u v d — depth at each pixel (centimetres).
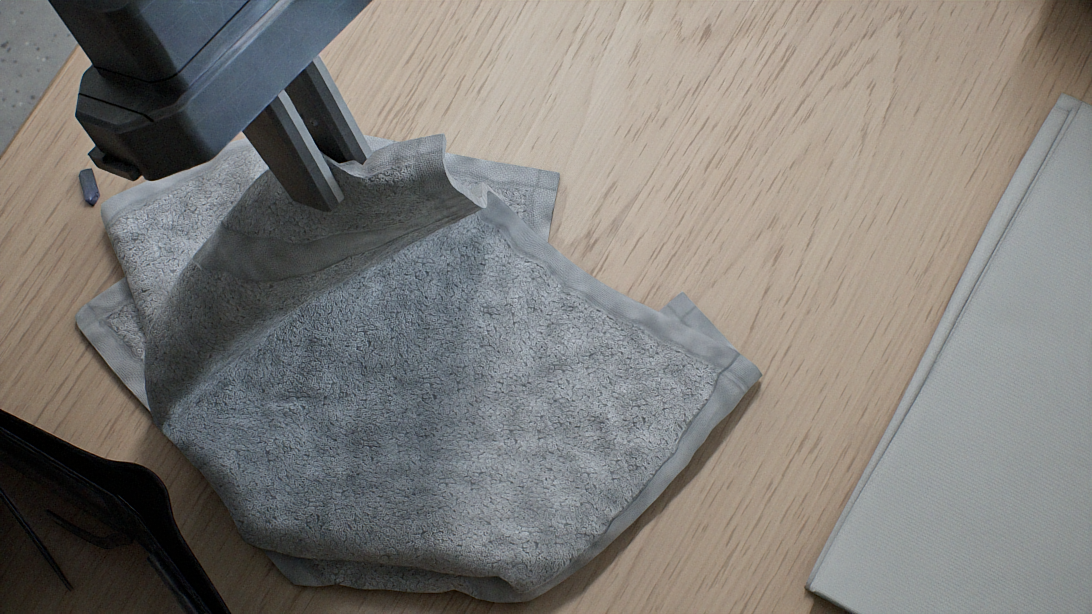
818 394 107.9
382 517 102.8
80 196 111.3
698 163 111.6
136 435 107.5
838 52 113.4
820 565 104.6
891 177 111.3
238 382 105.2
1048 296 109.0
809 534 105.8
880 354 108.5
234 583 105.3
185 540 105.9
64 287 109.8
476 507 103.2
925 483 106.2
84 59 113.6
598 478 104.8
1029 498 106.0
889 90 112.8
